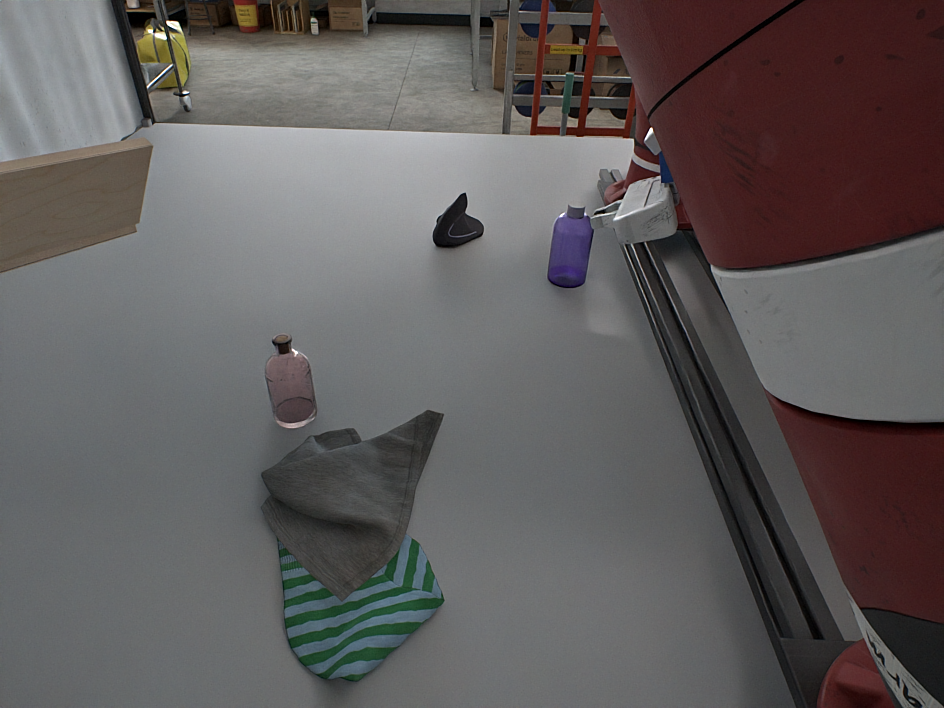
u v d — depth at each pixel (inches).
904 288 3.62
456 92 181.74
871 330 3.88
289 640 20.35
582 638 20.71
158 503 24.74
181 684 19.21
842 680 17.51
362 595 21.55
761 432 28.85
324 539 23.33
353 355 32.78
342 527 23.82
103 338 33.44
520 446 27.75
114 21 56.82
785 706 19.13
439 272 40.02
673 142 4.74
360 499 24.47
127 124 59.34
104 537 23.41
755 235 4.29
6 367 31.29
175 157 55.26
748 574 22.47
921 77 3.17
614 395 30.70
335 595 21.48
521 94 106.00
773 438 28.55
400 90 182.34
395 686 19.32
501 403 30.02
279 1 248.41
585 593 22.03
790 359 4.60
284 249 42.00
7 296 36.52
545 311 36.64
